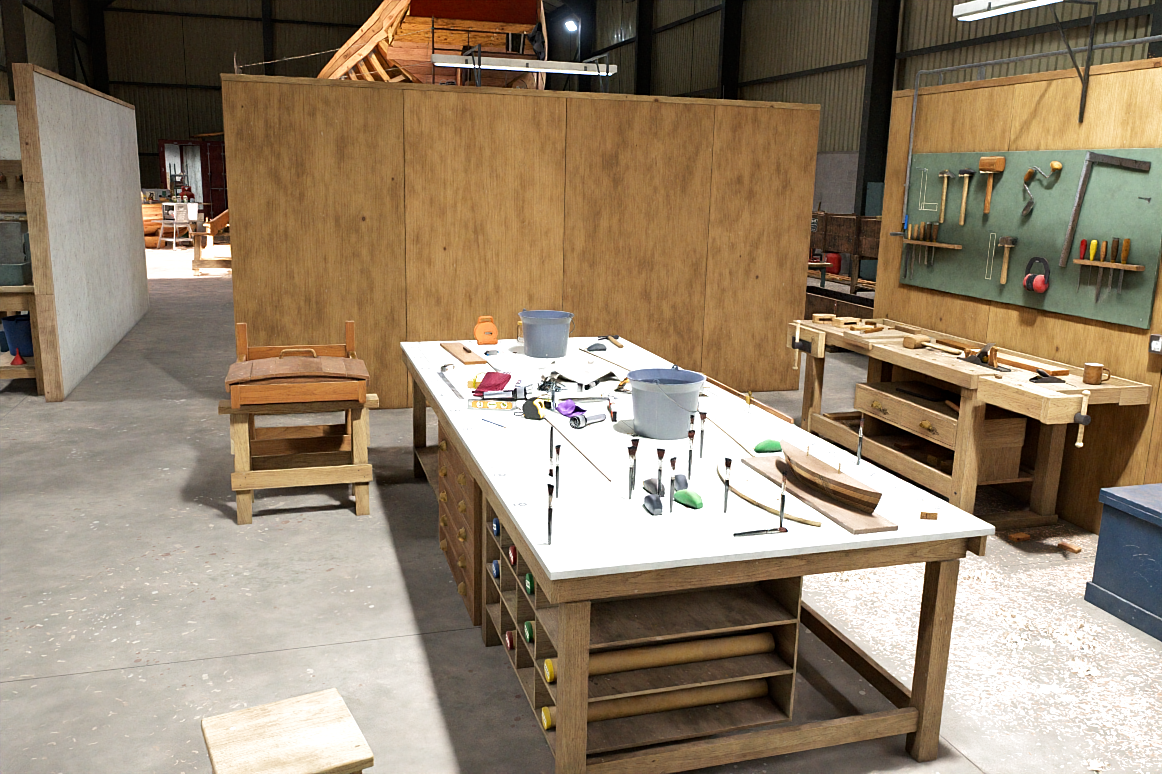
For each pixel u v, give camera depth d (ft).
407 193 22.745
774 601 9.594
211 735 6.607
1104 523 13.408
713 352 26.034
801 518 9.090
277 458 16.786
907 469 17.541
